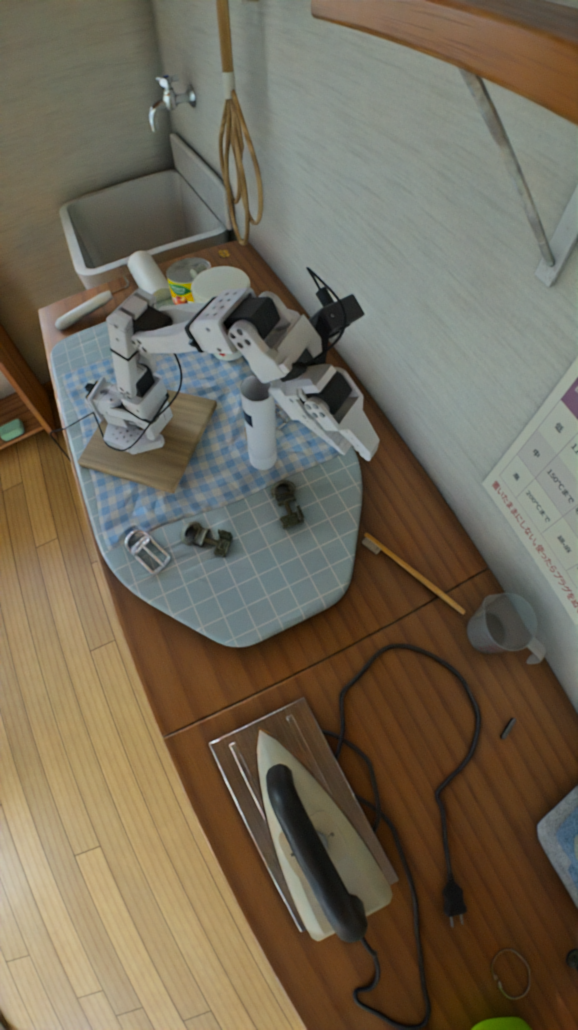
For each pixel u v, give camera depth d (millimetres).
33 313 1338
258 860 438
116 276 910
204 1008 839
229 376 685
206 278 587
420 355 541
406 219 437
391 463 659
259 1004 850
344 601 571
